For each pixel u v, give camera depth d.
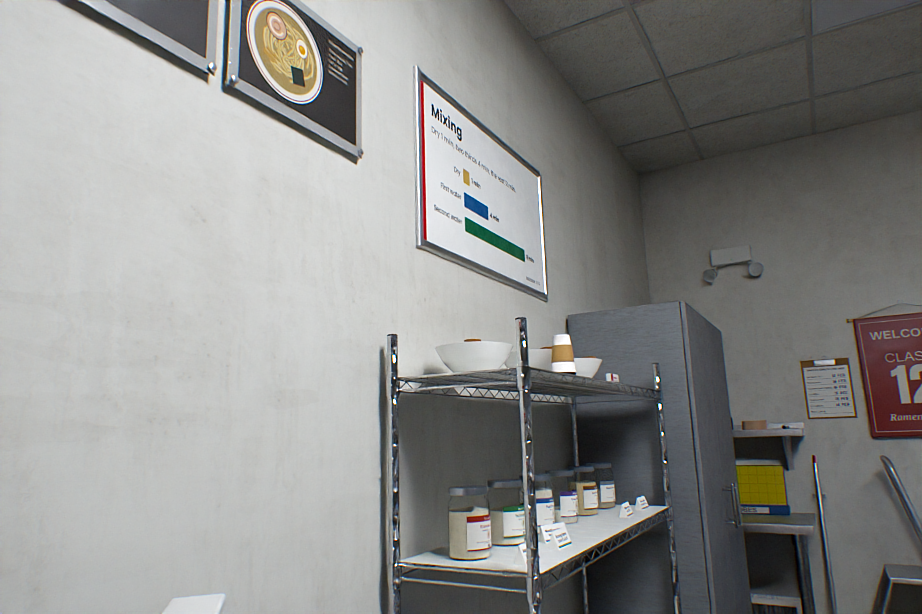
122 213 0.950
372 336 1.445
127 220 0.955
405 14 1.755
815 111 3.356
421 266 1.665
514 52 2.445
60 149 0.881
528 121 2.485
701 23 2.591
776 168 3.693
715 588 2.158
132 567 0.897
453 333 1.768
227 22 1.180
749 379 3.594
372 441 1.398
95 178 0.920
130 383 0.928
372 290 1.467
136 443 0.924
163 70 1.044
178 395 0.994
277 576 1.121
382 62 1.623
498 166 2.168
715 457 2.493
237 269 1.128
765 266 3.642
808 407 3.422
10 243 0.811
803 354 3.477
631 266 3.642
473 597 1.687
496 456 1.901
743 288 3.684
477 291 1.926
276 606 1.110
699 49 2.770
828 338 3.428
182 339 1.013
